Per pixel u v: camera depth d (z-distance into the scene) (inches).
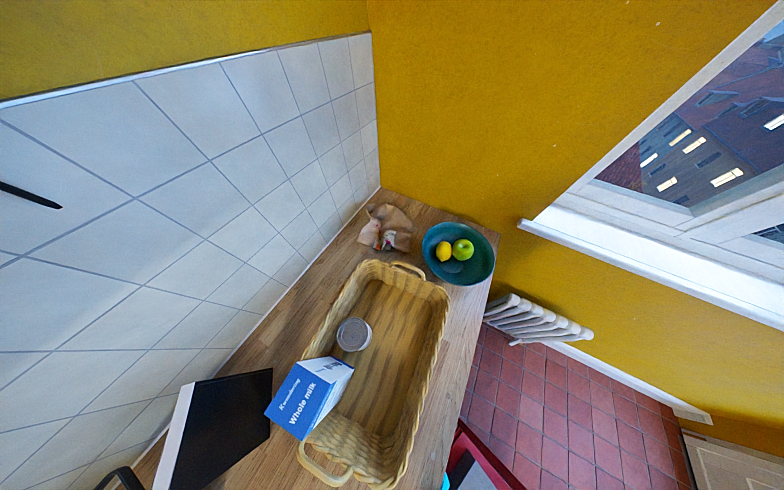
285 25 10.72
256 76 10.33
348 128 19.17
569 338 33.04
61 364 8.14
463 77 15.80
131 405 11.44
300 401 9.68
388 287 21.98
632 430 40.38
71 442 9.50
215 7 8.08
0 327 6.46
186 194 9.79
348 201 25.48
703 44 9.52
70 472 9.95
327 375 11.27
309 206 18.97
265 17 9.76
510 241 28.15
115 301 8.95
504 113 16.38
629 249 21.49
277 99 11.86
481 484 27.55
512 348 49.64
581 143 15.31
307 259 22.52
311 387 10.05
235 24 8.88
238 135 10.80
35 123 5.62
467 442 32.91
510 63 13.76
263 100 11.17
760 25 10.64
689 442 38.39
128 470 10.35
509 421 40.86
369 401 15.84
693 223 19.56
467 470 28.63
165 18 7.08
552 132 15.73
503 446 38.48
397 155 25.99
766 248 18.35
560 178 18.17
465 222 28.74
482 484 27.55
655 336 28.27
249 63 9.80
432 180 26.47
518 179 20.35
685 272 19.90
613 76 11.85
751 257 19.56
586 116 13.93
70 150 6.34
